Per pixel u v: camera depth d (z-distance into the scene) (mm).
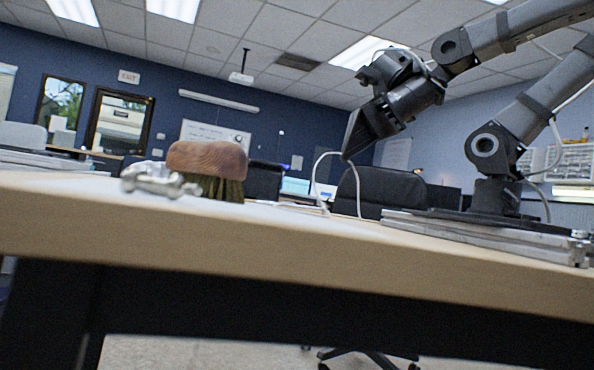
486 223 555
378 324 370
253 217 325
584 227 4472
